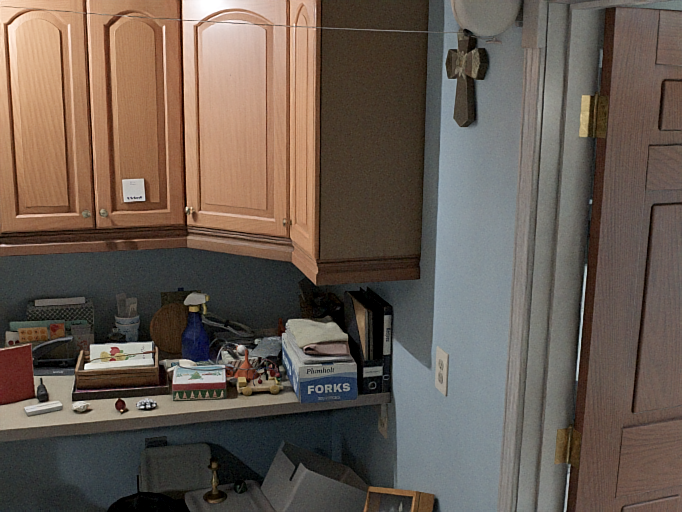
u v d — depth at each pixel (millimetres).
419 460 2512
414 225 2393
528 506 1924
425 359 2426
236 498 2941
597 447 1894
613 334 1841
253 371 2838
